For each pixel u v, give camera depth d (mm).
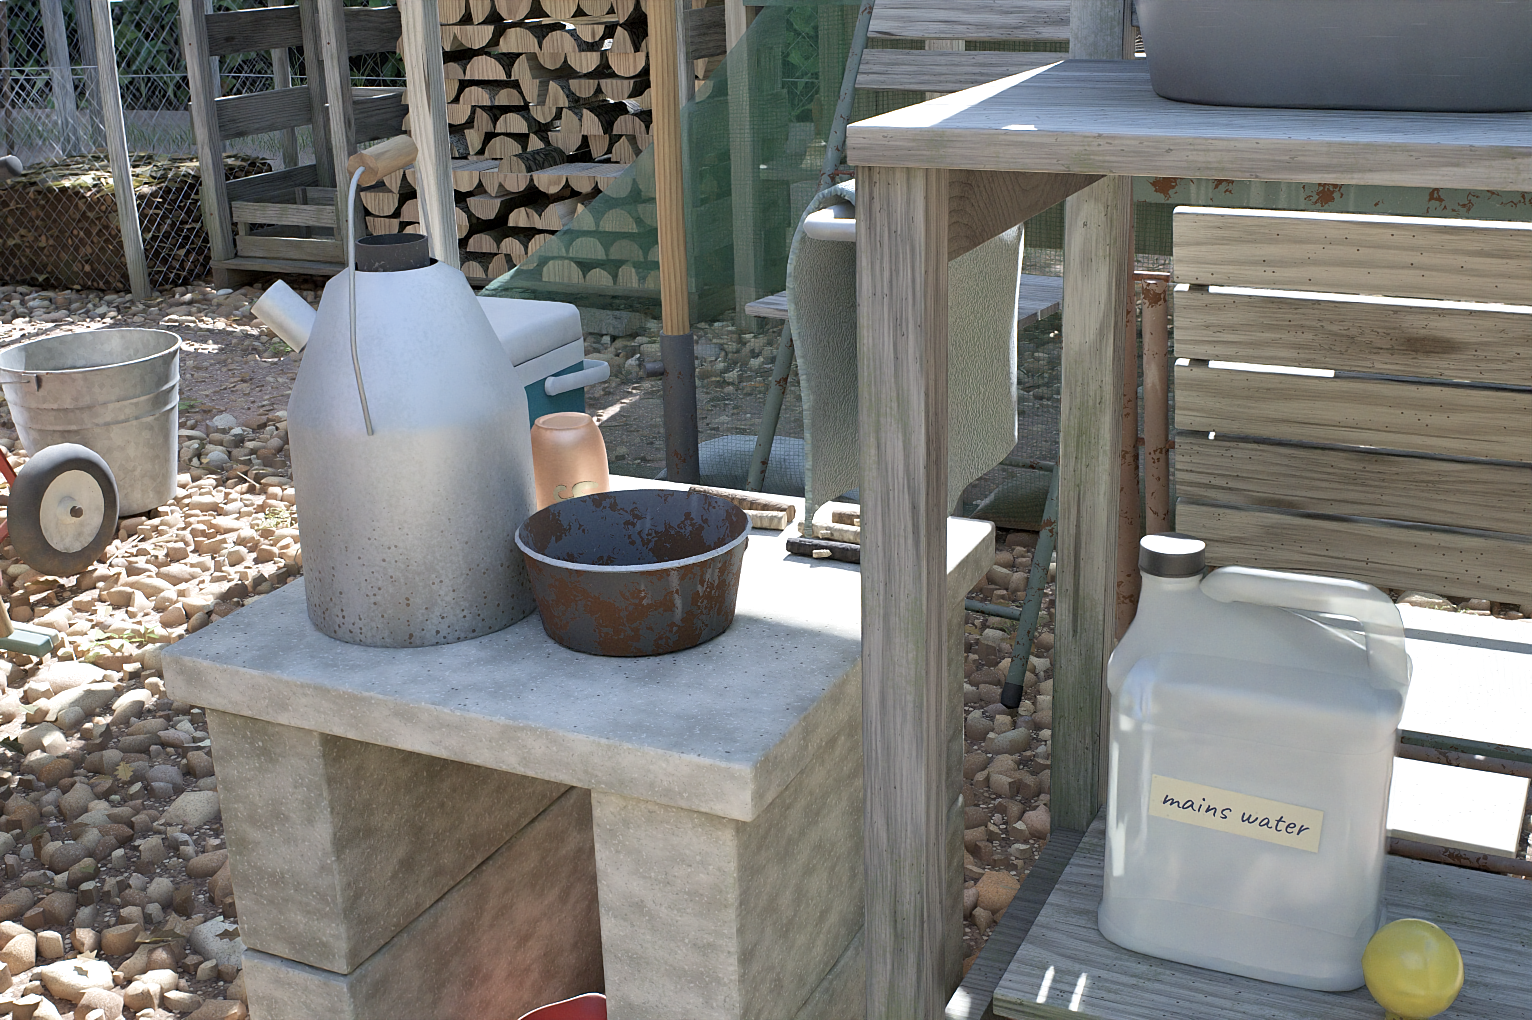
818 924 1167
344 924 1198
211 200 4540
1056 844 1358
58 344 2932
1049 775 1888
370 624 1156
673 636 1130
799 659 1124
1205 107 885
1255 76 868
